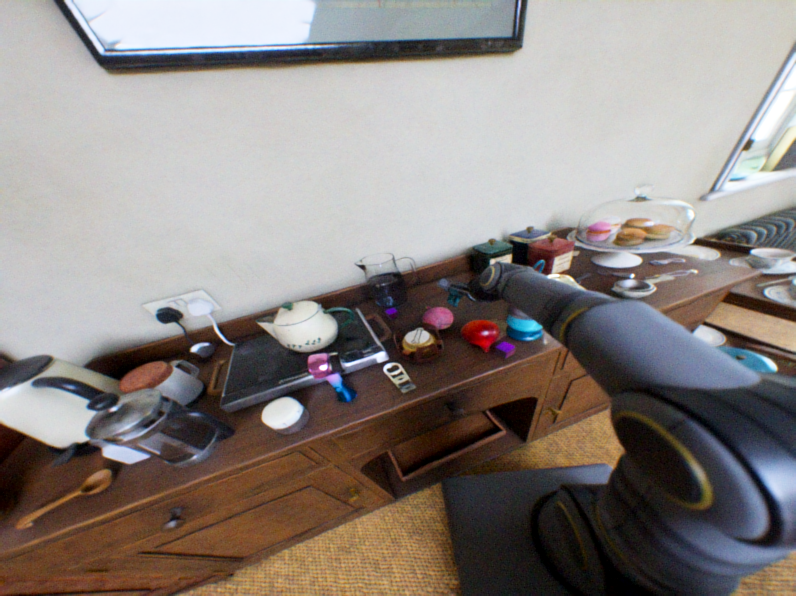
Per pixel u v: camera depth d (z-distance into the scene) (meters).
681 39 0.699
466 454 1.010
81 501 0.426
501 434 1.032
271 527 0.708
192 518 0.534
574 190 0.897
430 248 0.855
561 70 0.652
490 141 0.704
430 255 0.873
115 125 0.473
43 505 0.431
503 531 0.402
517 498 0.435
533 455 1.065
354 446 0.554
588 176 0.880
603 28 0.625
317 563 0.889
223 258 0.671
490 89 0.628
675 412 0.131
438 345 0.606
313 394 0.542
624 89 0.734
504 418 1.083
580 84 0.688
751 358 0.959
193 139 0.517
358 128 0.592
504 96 0.647
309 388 0.558
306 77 0.514
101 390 0.466
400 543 0.898
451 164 0.709
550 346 0.546
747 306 0.763
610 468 0.450
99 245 0.573
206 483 0.433
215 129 0.518
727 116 0.911
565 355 0.620
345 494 0.725
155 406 0.384
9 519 0.421
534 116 0.701
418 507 0.978
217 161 0.549
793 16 0.760
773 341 1.335
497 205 0.836
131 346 0.737
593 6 0.592
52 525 0.401
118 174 0.514
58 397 0.461
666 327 0.175
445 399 0.554
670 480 0.134
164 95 0.470
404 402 0.487
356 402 0.505
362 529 0.949
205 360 0.691
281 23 0.454
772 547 0.108
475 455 1.001
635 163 0.909
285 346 0.584
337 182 0.647
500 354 0.540
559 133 0.753
